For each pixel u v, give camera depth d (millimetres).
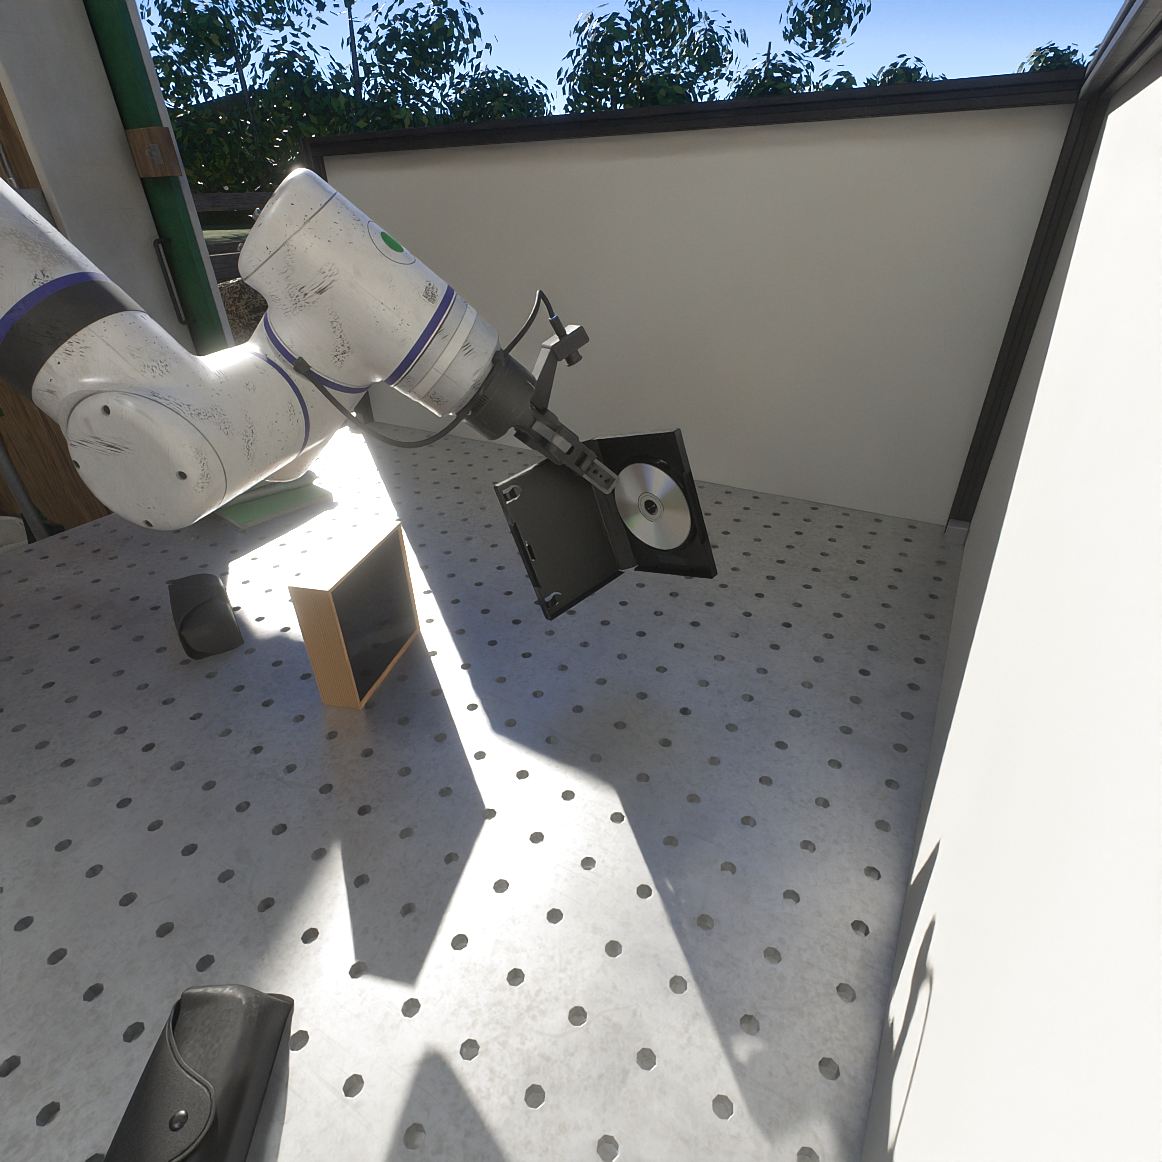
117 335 426
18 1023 433
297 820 568
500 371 570
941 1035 262
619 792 585
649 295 1082
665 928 477
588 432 1269
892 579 884
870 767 603
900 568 909
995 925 231
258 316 5538
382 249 502
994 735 331
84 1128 383
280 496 1161
